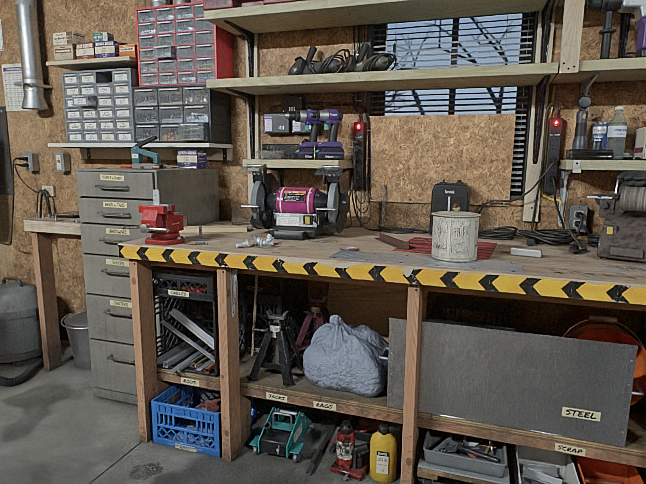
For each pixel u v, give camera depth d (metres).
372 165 2.313
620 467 1.736
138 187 2.103
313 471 1.856
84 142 2.645
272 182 2.130
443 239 1.587
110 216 2.177
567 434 1.570
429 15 2.061
